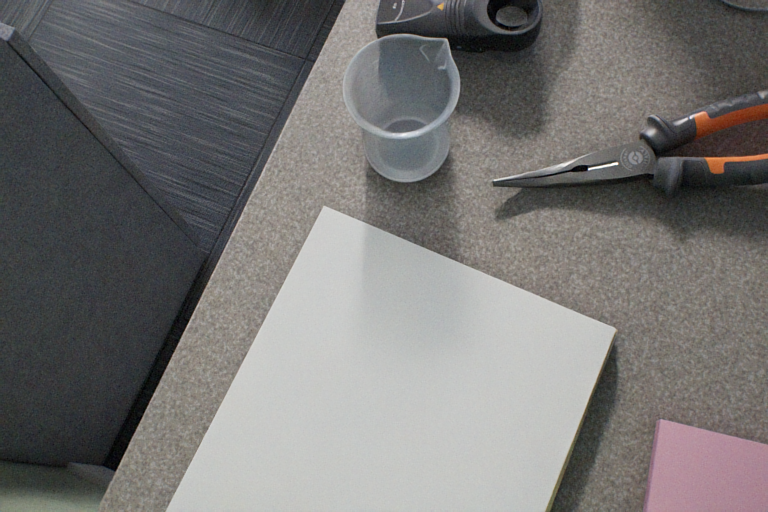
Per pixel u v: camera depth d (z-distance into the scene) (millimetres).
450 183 576
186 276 1491
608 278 547
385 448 501
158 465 528
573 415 500
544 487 488
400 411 508
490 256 557
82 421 1301
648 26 605
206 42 1697
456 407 506
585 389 504
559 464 491
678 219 556
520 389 507
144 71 1685
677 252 549
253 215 579
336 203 578
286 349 525
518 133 585
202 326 556
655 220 557
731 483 491
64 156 1004
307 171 587
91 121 1036
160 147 1626
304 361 522
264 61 1673
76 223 1082
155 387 1472
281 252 569
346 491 495
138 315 1358
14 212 949
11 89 871
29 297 1039
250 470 503
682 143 559
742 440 498
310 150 592
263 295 560
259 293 560
